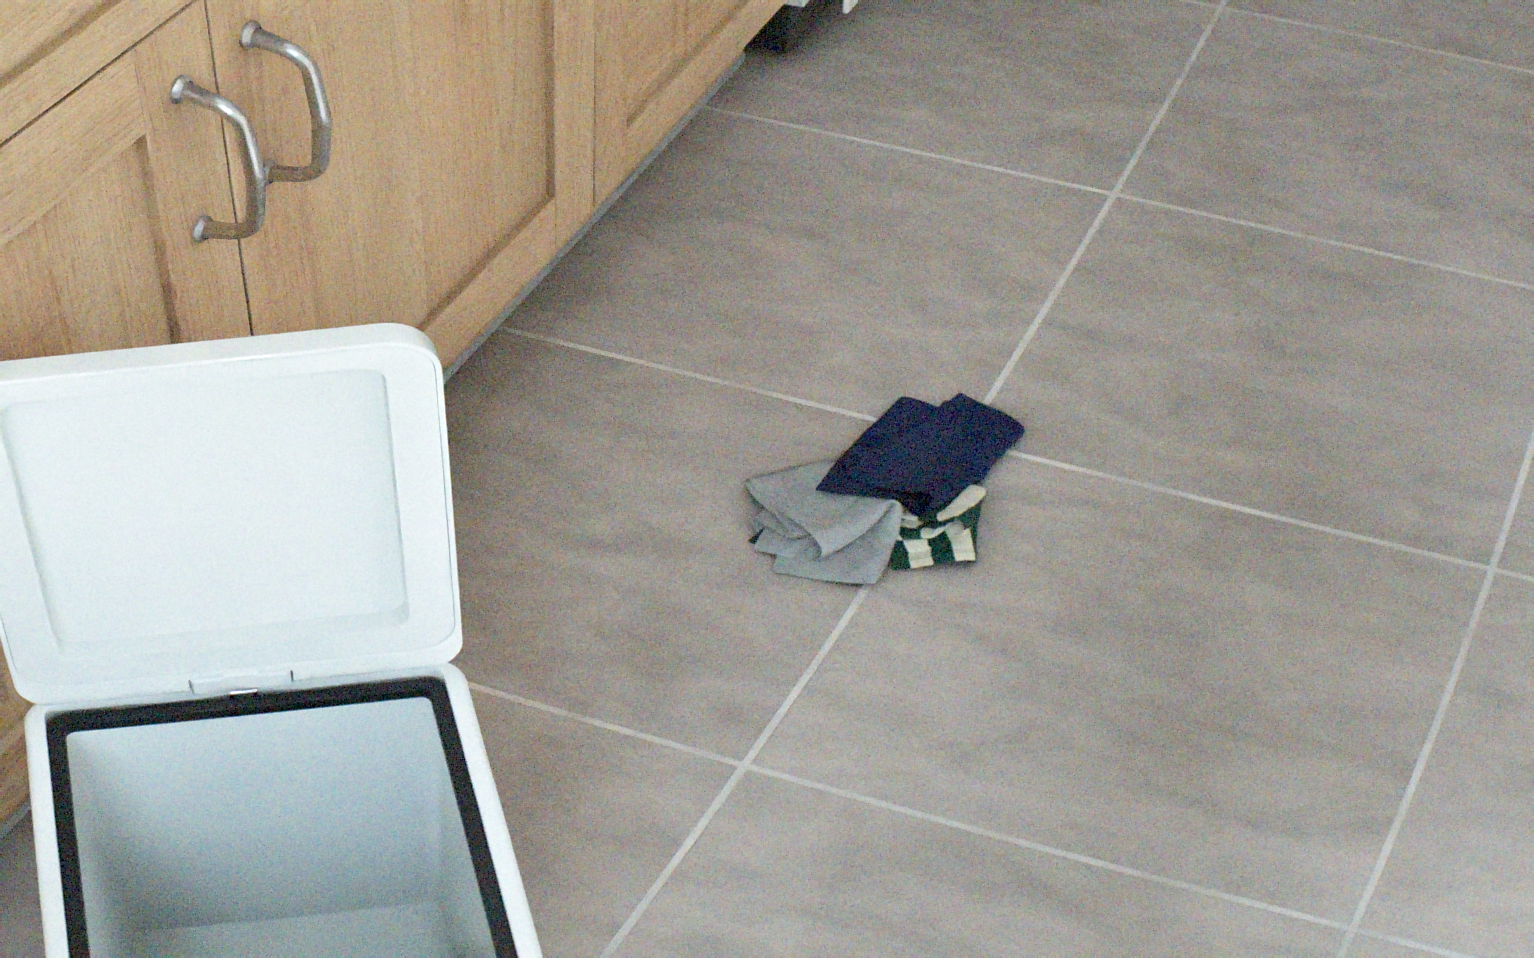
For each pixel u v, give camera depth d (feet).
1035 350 6.627
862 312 6.843
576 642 5.814
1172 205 7.165
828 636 5.751
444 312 5.945
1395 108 7.527
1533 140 7.305
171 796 4.521
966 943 4.887
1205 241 6.994
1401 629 5.543
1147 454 6.207
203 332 4.871
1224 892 4.914
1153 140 7.476
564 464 6.389
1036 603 5.774
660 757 5.462
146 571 4.174
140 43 4.270
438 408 3.925
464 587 6.016
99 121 4.242
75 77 4.124
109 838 4.617
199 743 4.394
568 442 6.464
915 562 5.922
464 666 5.776
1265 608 5.666
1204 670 5.511
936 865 5.090
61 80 4.090
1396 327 6.560
